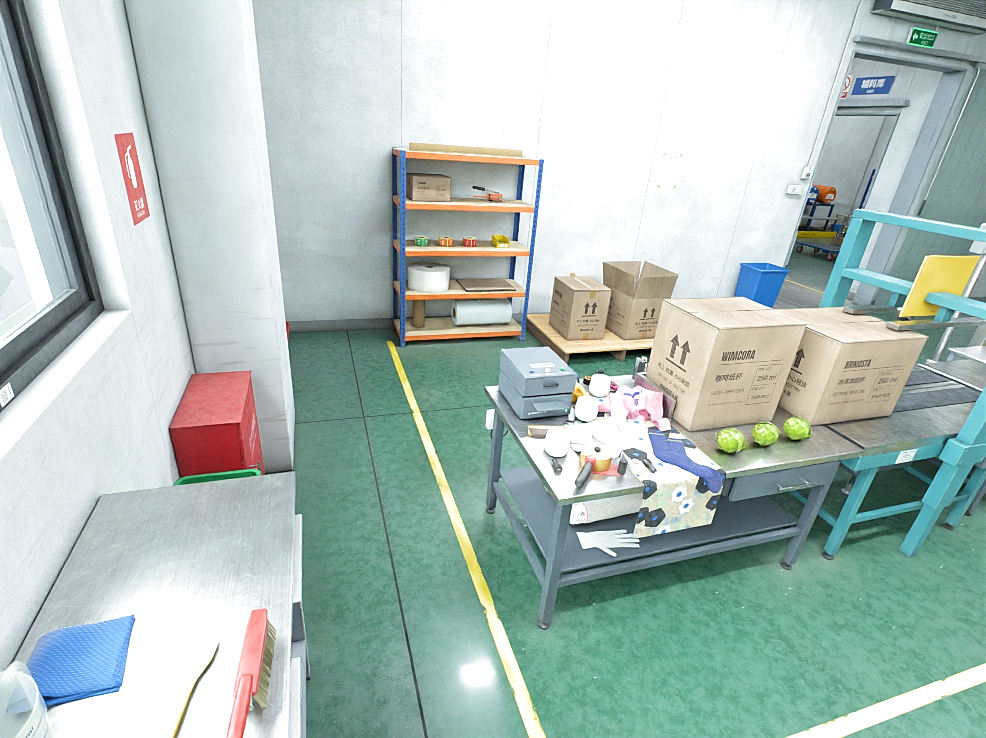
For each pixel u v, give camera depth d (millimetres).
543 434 1913
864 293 6459
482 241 4450
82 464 1200
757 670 1850
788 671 1855
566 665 1813
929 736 1682
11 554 914
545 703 1687
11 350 1108
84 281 1480
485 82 3985
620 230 4904
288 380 2817
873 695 1796
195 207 2038
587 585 2142
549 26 3952
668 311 2104
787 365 2042
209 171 2000
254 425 2313
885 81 6158
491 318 4501
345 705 1634
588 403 2019
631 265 4703
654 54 4287
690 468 1778
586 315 4266
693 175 4888
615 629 1960
